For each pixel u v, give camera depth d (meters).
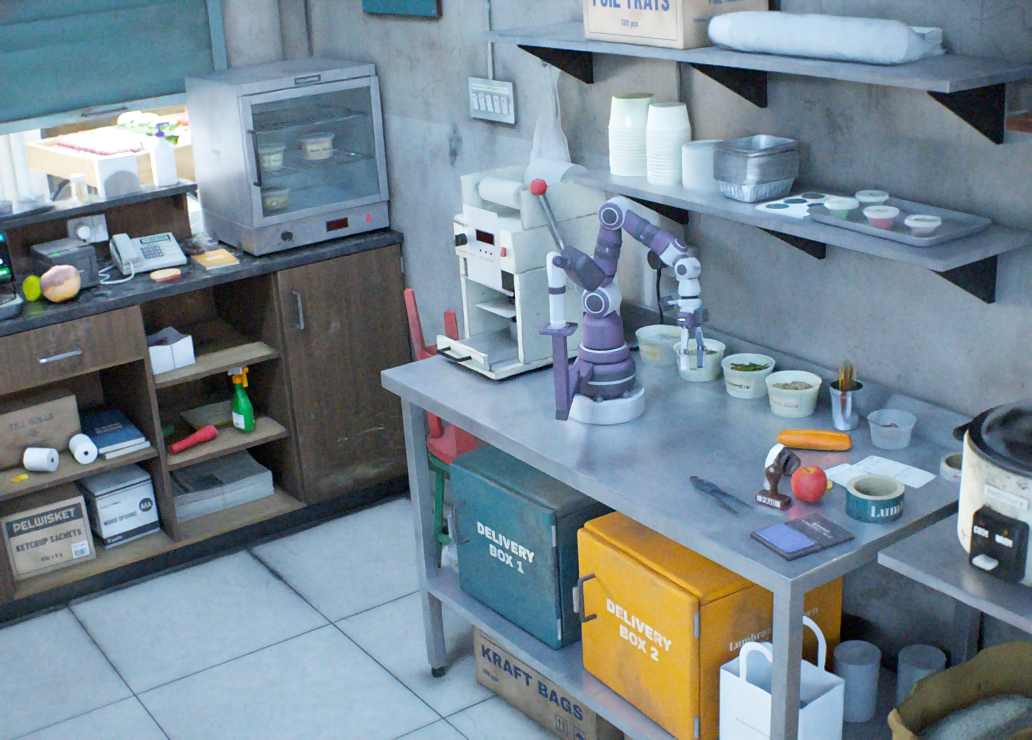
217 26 4.384
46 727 3.329
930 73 2.118
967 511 2.048
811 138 2.677
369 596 3.892
